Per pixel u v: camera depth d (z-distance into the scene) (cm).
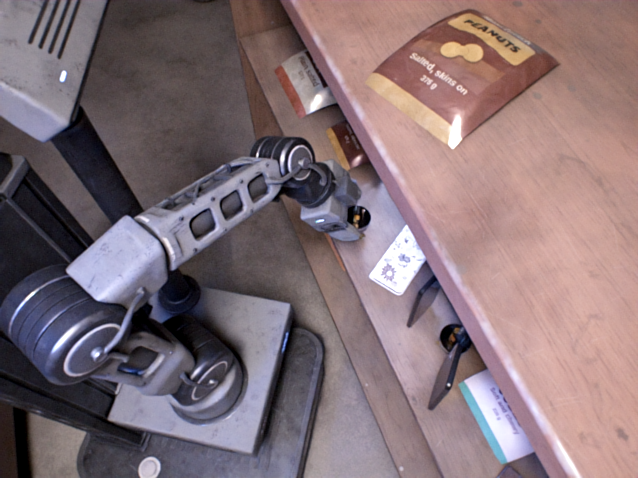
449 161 50.5
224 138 190.3
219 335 99.6
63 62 45.5
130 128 193.6
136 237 51.3
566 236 45.9
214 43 217.9
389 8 63.0
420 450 124.4
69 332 45.8
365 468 131.6
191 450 111.0
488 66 52.4
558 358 40.2
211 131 192.2
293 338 123.8
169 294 97.8
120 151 187.8
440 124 51.8
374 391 131.9
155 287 54.5
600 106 54.0
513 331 41.4
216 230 58.0
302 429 113.0
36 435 137.1
